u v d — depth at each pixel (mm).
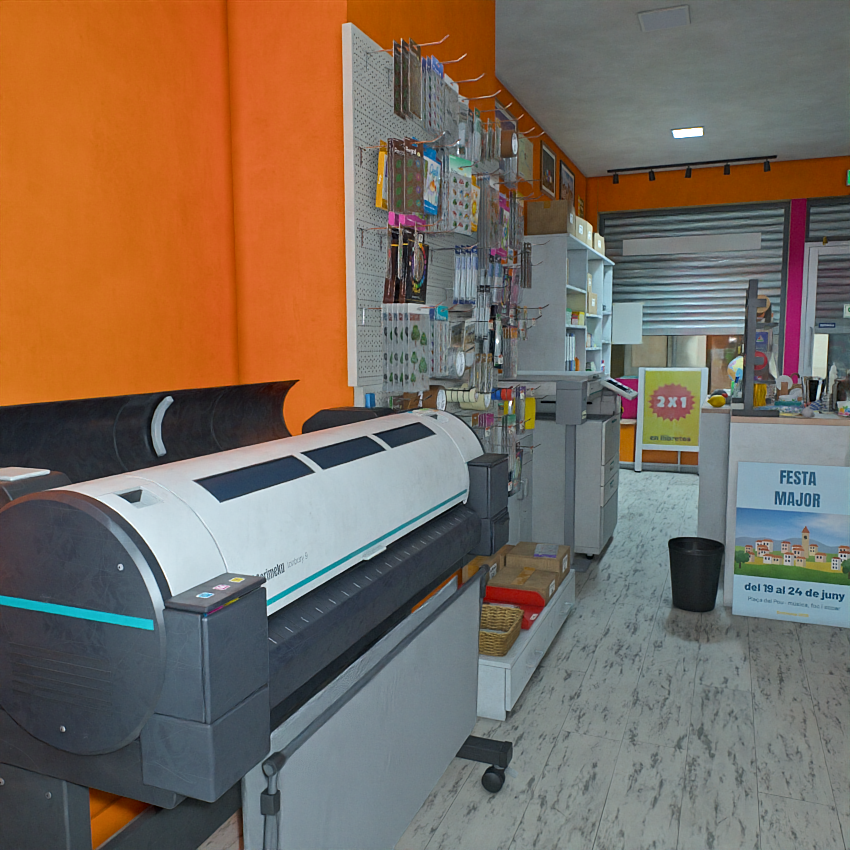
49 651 968
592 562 4305
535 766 2240
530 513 4129
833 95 5169
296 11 2178
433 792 2114
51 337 1720
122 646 922
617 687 2749
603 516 4291
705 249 7514
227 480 1360
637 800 2072
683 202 7400
